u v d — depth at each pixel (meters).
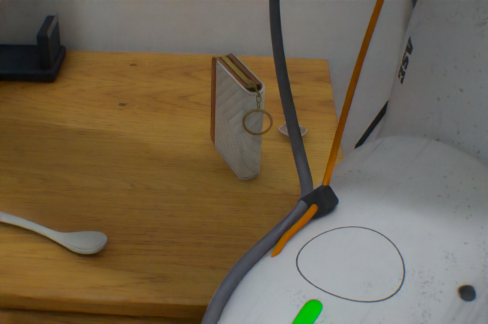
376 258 0.343
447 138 0.425
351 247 0.348
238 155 0.796
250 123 0.766
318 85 0.973
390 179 0.392
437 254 0.355
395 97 0.461
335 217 0.370
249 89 0.757
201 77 0.979
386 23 1.019
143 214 0.757
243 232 0.740
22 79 0.954
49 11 1.017
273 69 1.002
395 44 1.037
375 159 0.415
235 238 0.733
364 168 0.410
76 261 0.699
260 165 0.830
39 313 0.683
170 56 1.022
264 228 0.746
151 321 0.685
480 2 0.384
